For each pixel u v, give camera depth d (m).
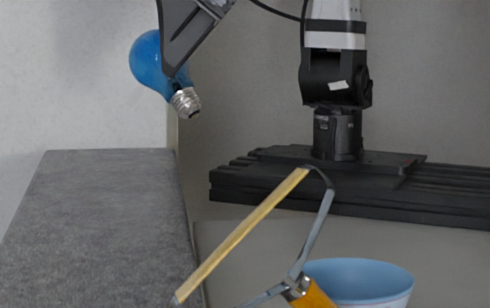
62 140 1.224
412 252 0.985
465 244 1.011
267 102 2.363
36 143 1.221
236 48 2.327
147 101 1.225
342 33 1.123
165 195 0.982
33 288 0.700
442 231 1.061
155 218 0.895
